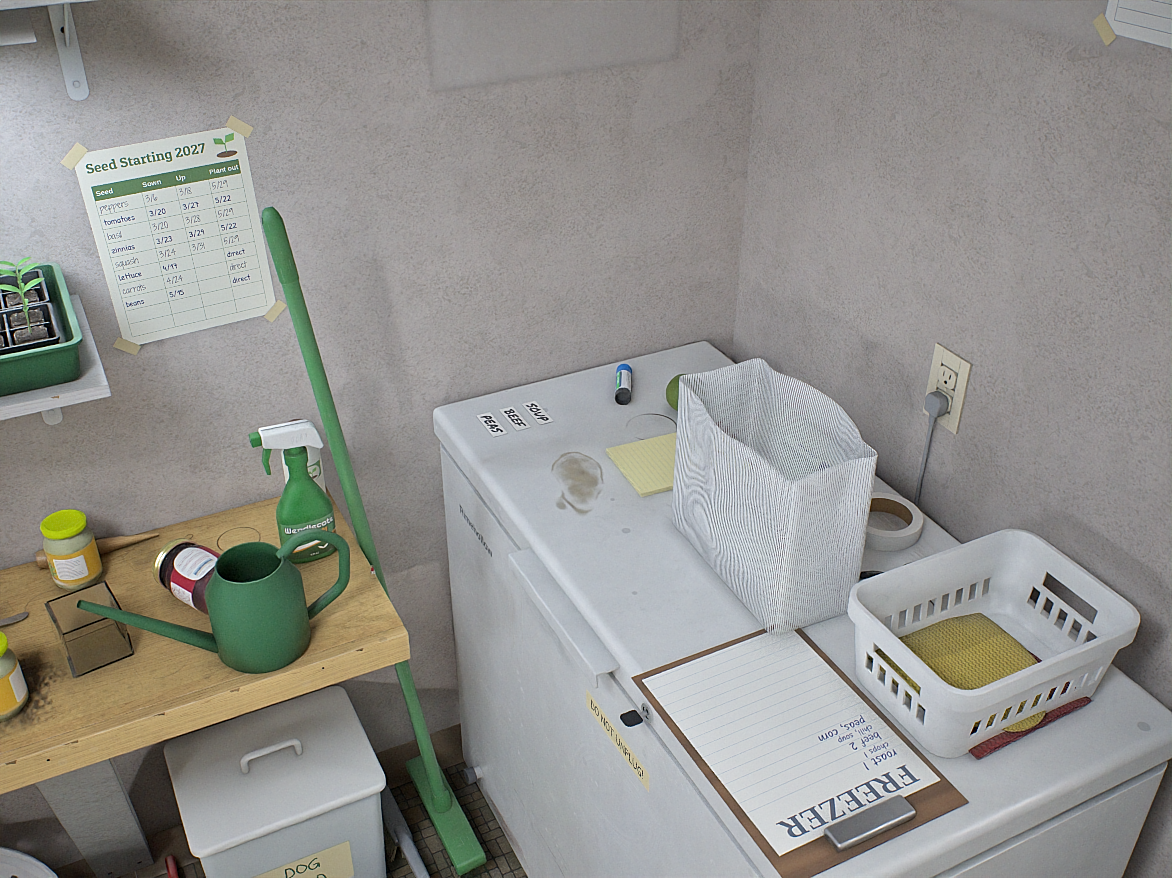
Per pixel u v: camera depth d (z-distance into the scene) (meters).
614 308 1.990
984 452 1.623
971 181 1.520
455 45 1.635
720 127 1.906
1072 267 1.406
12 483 1.656
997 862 1.265
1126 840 1.404
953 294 1.601
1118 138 1.304
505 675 1.906
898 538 1.576
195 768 1.941
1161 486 1.367
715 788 1.244
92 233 1.537
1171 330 1.303
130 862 2.039
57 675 1.526
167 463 1.751
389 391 1.867
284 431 1.609
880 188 1.682
